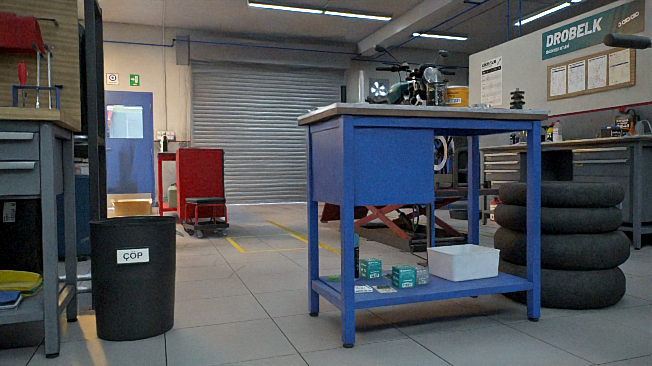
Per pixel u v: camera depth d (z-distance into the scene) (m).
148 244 1.910
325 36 9.698
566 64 5.136
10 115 1.654
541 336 1.912
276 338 1.915
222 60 9.060
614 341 1.853
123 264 1.866
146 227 1.903
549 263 2.277
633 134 4.188
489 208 6.370
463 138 3.674
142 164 8.888
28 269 2.223
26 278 2.023
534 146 2.066
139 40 8.820
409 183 1.892
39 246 2.706
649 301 2.400
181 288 2.747
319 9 7.908
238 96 9.413
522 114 2.031
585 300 2.221
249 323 2.106
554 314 2.195
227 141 9.345
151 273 1.923
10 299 1.789
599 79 4.763
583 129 4.960
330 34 9.558
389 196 1.864
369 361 1.677
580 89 4.974
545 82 5.425
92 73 2.320
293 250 3.995
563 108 5.195
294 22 8.759
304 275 3.048
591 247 2.219
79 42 2.296
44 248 1.724
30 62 2.105
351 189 1.789
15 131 1.691
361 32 9.441
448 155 3.890
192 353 1.769
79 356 1.755
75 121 2.035
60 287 2.083
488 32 9.548
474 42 10.293
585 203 2.243
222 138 9.314
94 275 1.927
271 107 9.630
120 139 8.754
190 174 5.111
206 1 7.639
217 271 3.197
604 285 2.230
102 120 2.711
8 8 2.074
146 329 1.926
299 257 3.673
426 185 1.918
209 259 3.632
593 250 2.218
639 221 3.866
